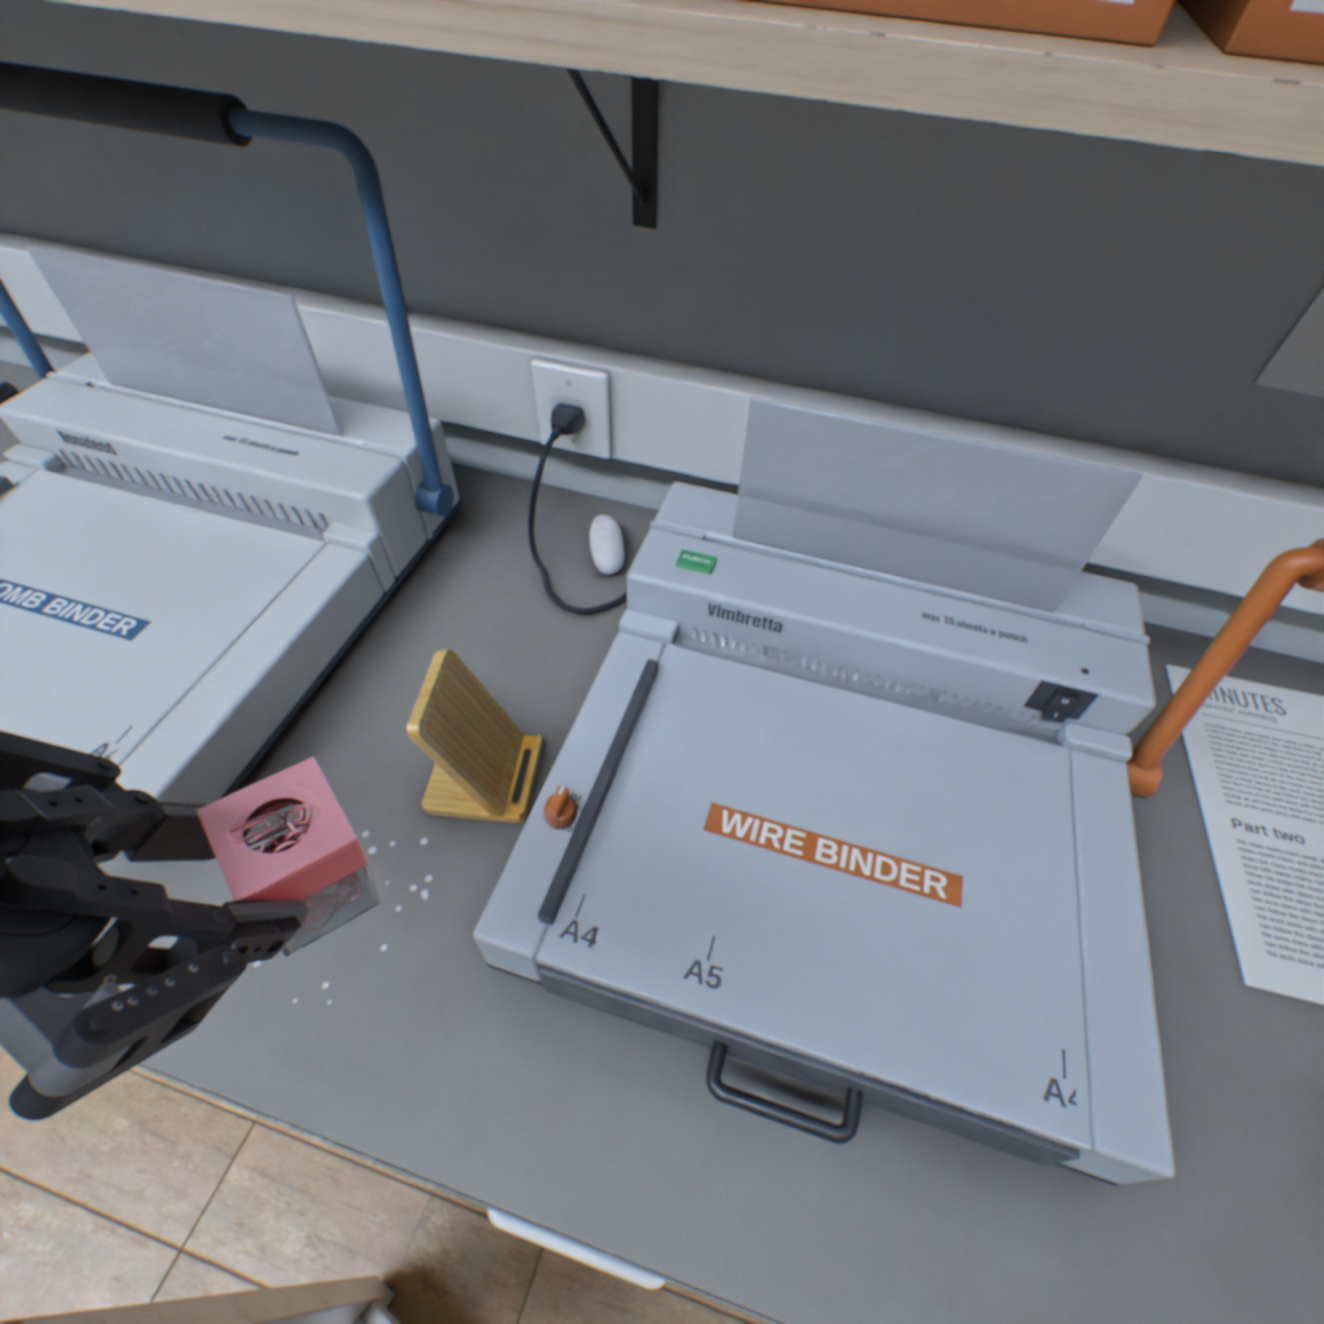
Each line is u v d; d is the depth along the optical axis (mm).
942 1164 429
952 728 540
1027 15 299
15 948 185
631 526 786
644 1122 437
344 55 560
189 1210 1100
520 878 454
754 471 543
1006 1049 402
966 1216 414
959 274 546
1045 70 285
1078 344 557
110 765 266
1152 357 549
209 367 652
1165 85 278
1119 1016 416
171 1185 1118
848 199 531
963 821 491
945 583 568
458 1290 1053
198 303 601
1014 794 506
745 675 565
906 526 540
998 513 509
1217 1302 394
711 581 567
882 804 497
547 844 469
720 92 506
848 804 496
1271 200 461
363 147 486
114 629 570
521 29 327
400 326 568
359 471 638
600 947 429
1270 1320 391
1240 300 506
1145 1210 419
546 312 671
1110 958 437
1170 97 280
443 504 691
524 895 447
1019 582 547
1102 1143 376
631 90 516
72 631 567
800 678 563
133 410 684
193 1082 441
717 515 618
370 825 553
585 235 608
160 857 278
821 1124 398
